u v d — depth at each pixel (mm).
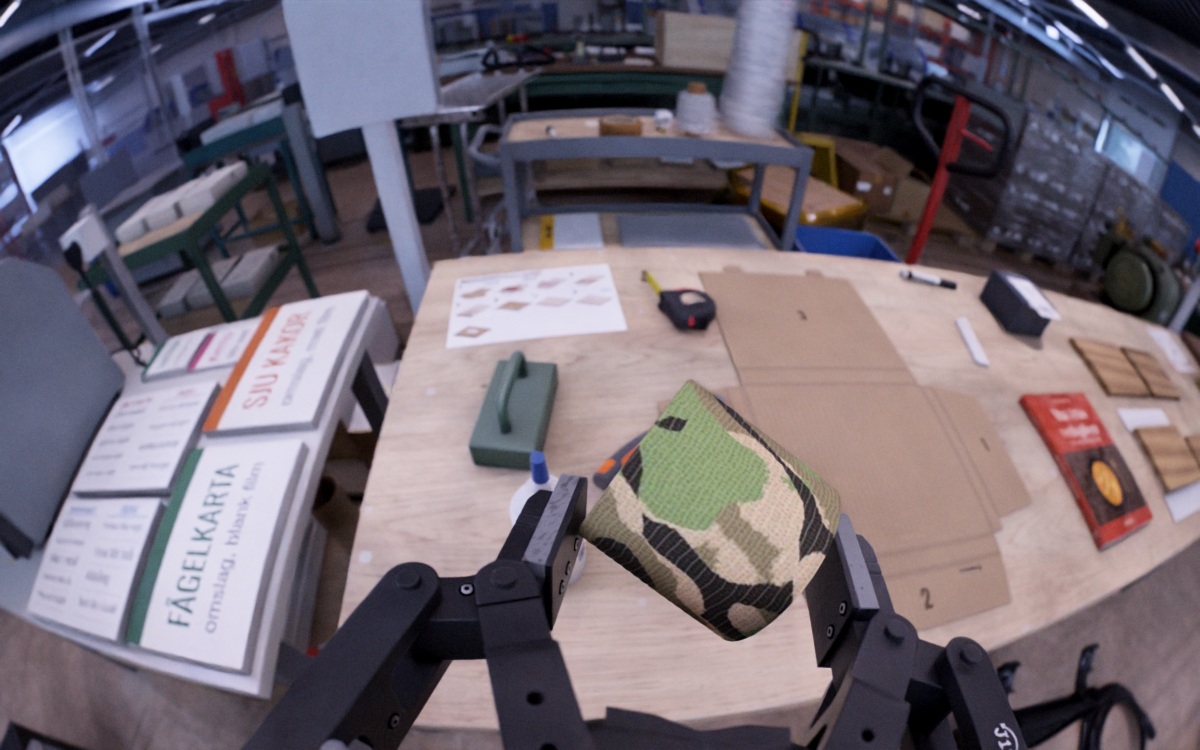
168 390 637
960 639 75
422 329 648
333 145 3506
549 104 3466
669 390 558
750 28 818
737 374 570
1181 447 438
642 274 682
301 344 679
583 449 509
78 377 554
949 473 466
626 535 109
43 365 463
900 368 575
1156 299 953
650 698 353
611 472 451
